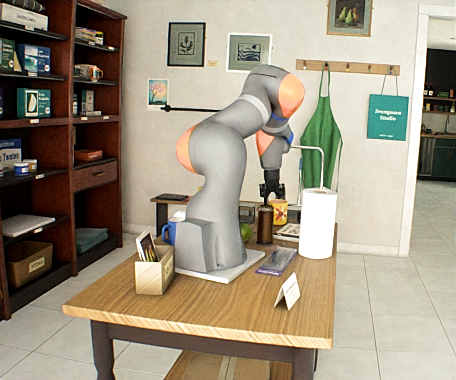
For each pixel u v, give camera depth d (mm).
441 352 2258
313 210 1484
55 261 2845
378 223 3807
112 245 3489
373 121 3629
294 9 3617
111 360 1094
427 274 3432
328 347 971
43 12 2662
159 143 3863
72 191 2827
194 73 3754
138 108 3835
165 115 3824
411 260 3755
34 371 1796
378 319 2628
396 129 3623
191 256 1270
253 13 3647
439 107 8576
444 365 2131
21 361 1853
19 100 2409
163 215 3801
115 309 1023
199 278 1264
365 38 3606
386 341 2364
